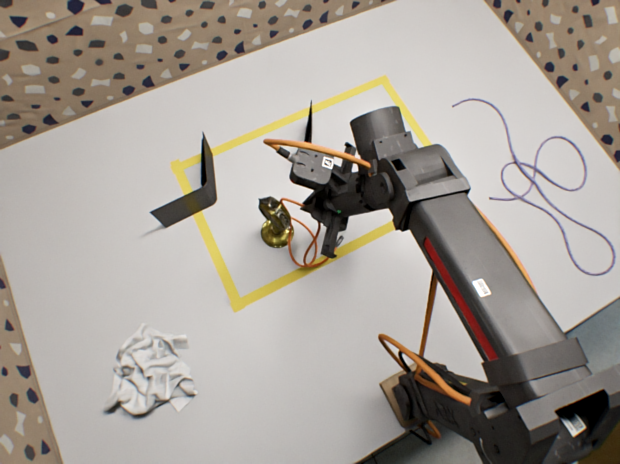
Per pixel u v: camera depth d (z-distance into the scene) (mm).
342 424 660
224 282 722
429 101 869
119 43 704
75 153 786
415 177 366
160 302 705
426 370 374
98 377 661
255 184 786
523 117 870
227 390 666
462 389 352
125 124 812
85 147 791
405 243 764
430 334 713
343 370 686
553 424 241
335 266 743
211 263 732
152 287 713
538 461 269
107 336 682
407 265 751
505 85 895
